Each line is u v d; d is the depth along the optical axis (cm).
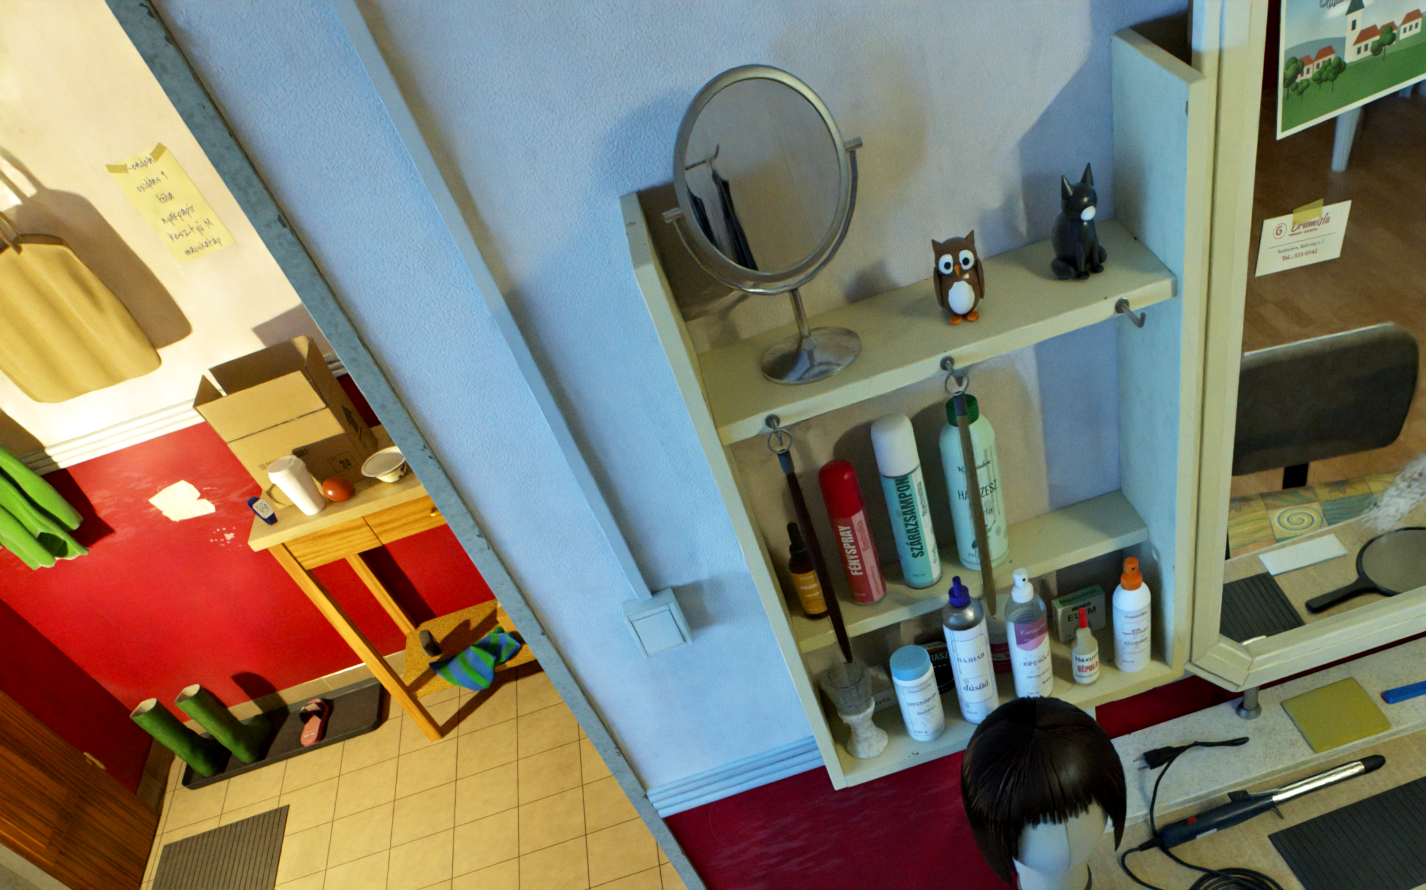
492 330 94.4
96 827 293.9
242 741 319.8
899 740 130.1
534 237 89.5
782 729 142.1
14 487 259.6
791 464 91.6
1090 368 112.0
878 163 91.7
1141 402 108.9
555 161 85.7
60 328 236.2
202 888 297.2
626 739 136.5
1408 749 146.6
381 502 253.2
